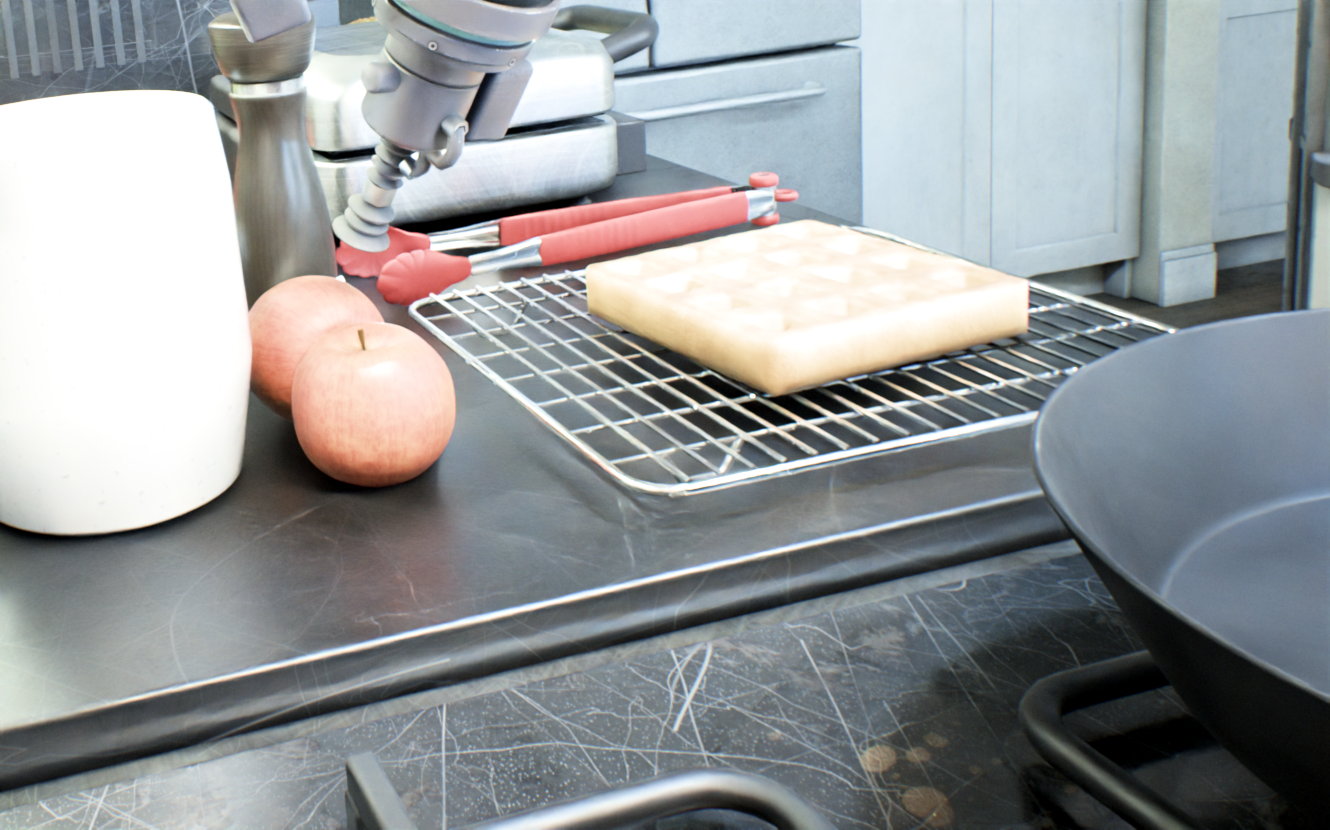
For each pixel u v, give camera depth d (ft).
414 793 1.300
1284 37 10.717
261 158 2.506
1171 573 1.255
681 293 2.024
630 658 1.489
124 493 1.733
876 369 1.875
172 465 1.747
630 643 1.519
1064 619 1.476
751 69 9.070
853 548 1.597
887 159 10.044
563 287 2.372
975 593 1.539
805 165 9.293
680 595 1.550
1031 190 10.394
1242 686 0.910
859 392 1.841
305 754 1.371
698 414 1.953
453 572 1.592
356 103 2.812
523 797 1.280
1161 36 10.264
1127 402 1.340
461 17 1.656
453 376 2.178
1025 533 1.653
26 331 1.675
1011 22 10.069
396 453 1.762
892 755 1.291
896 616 1.509
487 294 2.371
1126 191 10.578
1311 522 1.320
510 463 1.855
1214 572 1.252
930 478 1.707
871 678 1.406
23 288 1.664
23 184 1.619
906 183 10.118
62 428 1.695
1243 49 10.643
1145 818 1.121
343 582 1.593
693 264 2.152
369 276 2.726
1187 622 0.924
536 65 2.902
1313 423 1.387
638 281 2.093
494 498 1.761
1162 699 1.335
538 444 1.905
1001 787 1.237
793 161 9.265
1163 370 1.376
